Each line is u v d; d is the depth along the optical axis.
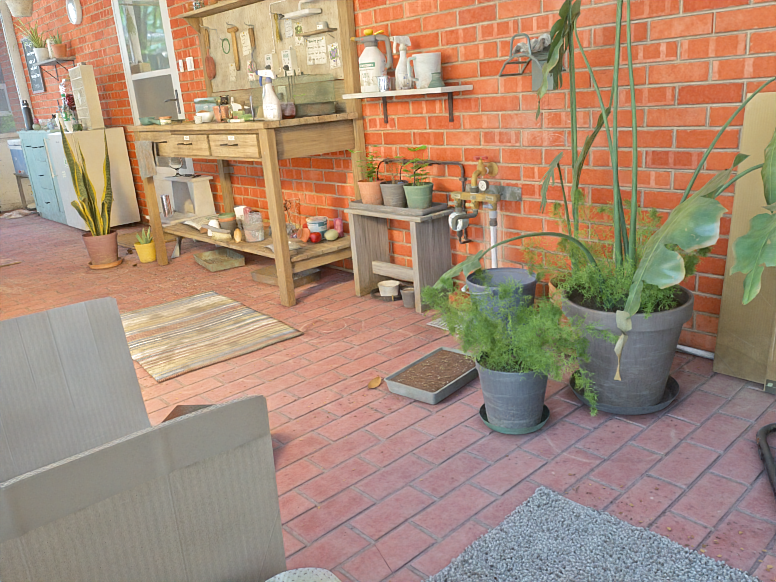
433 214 2.876
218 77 4.177
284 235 3.114
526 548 1.423
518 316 1.987
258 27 3.719
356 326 2.870
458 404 2.102
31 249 5.092
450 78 2.839
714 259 2.204
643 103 2.246
